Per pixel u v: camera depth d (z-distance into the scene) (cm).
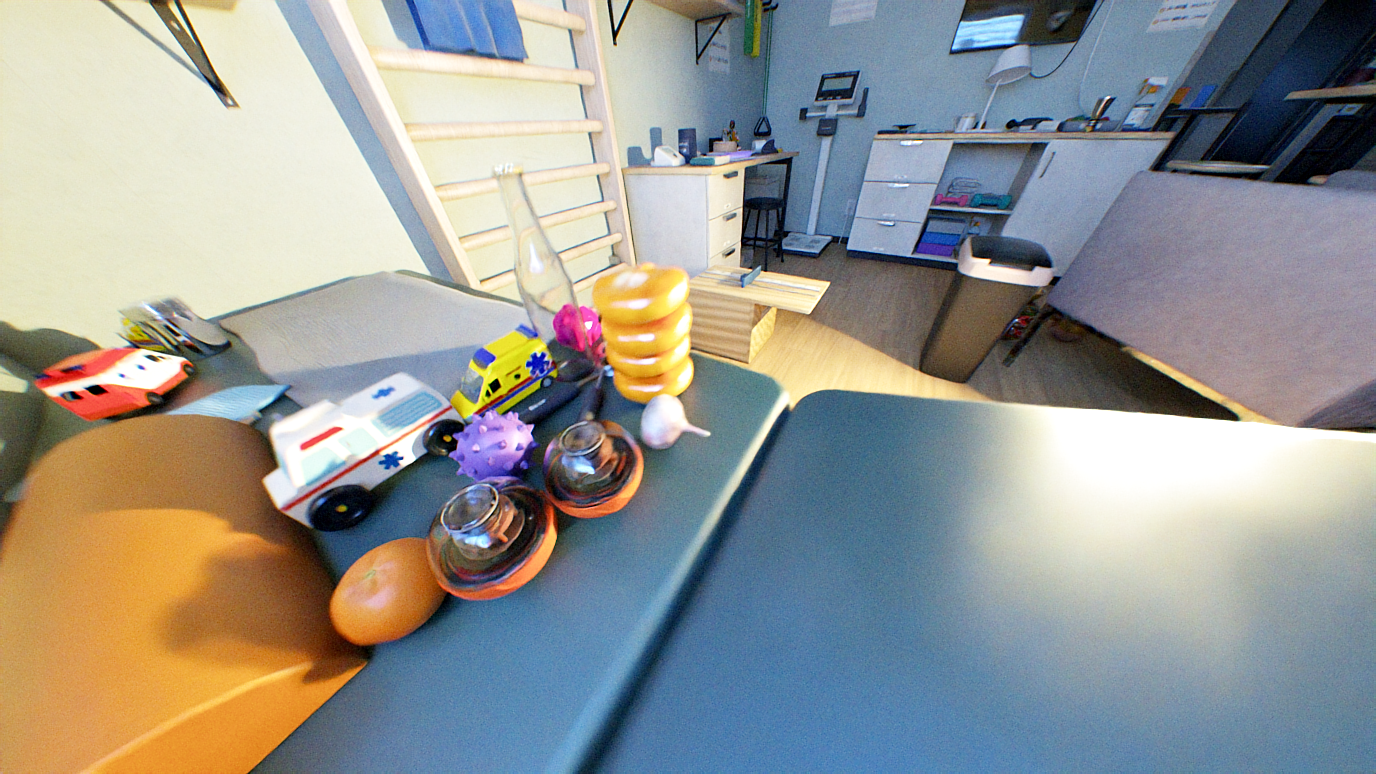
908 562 20.2
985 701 14.3
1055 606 16.3
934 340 123.0
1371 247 54.4
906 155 196.5
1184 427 22.0
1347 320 57.0
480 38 86.4
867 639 17.5
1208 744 11.6
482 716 17.7
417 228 97.0
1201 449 20.5
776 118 254.6
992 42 174.5
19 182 48.9
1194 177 77.3
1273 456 18.8
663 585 22.9
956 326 114.6
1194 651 13.6
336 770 16.2
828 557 21.9
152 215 59.9
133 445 26.5
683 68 169.6
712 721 16.4
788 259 254.3
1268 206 65.8
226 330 60.8
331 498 25.2
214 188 64.9
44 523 20.3
